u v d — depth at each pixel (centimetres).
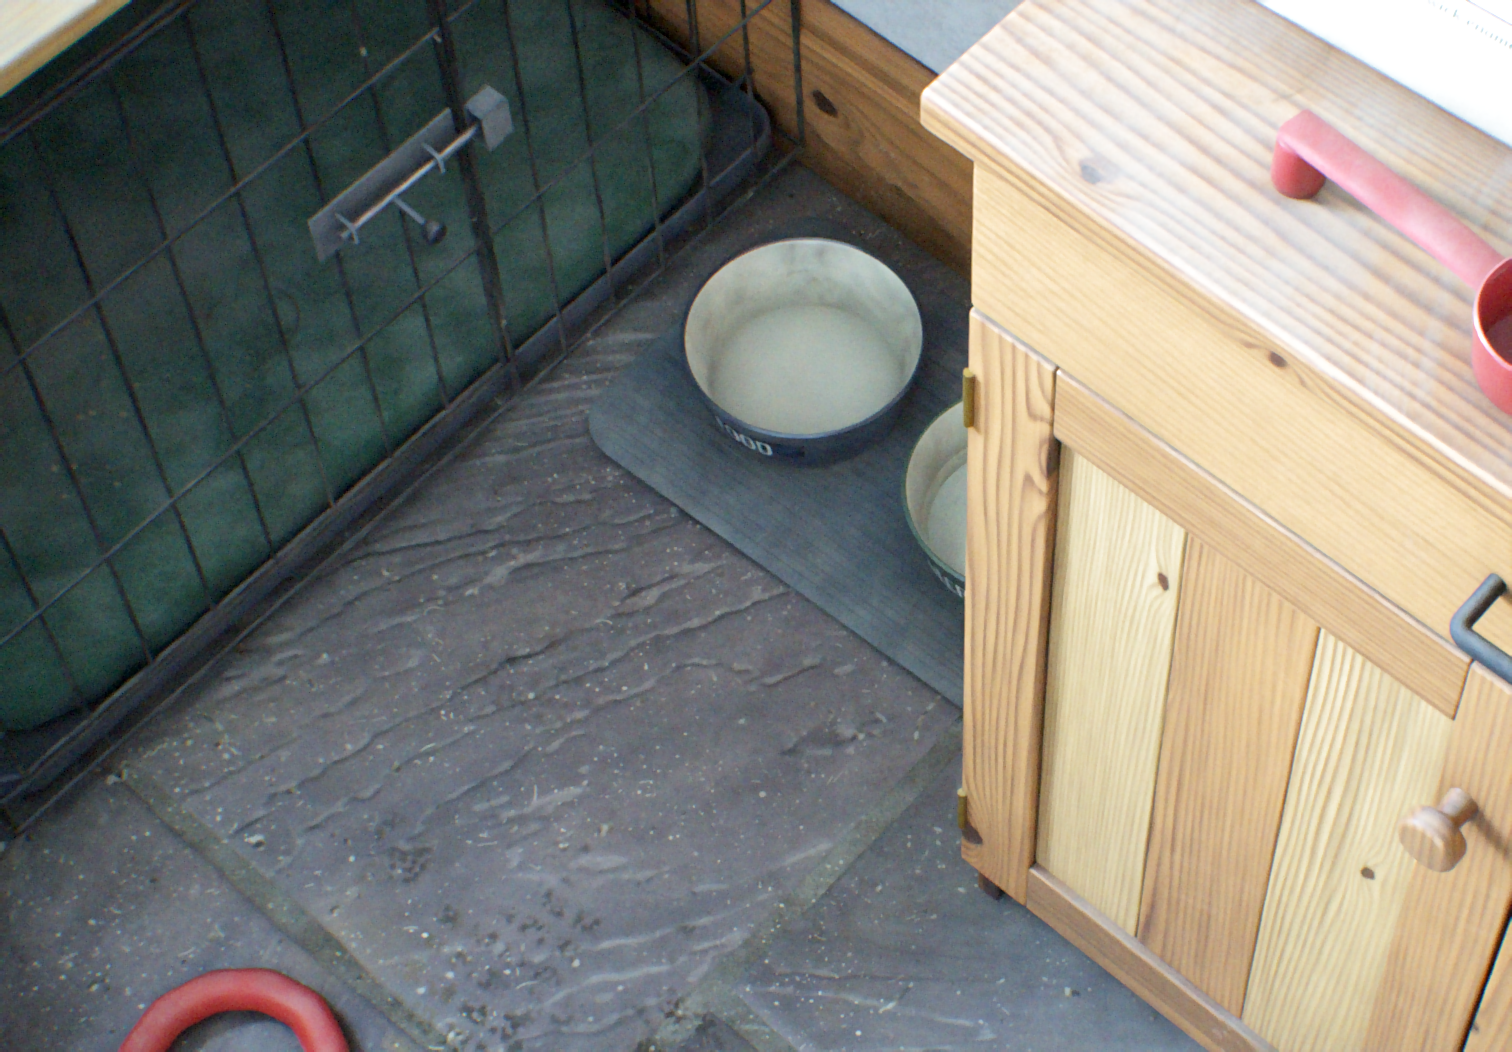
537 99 231.5
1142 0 137.7
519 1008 200.1
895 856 206.5
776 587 217.6
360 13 235.9
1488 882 151.0
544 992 200.8
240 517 211.2
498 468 222.7
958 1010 200.7
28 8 161.4
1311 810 160.6
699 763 210.0
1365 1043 173.8
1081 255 137.9
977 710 180.2
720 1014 200.6
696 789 208.9
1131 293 137.2
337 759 209.7
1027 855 190.0
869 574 217.6
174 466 213.6
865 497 221.2
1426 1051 168.9
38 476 213.2
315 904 203.9
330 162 228.4
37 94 231.4
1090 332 141.9
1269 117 134.2
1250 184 132.2
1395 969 164.7
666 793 208.7
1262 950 176.8
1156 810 174.0
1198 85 135.1
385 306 221.1
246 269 223.1
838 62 224.1
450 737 210.7
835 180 236.0
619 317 230.1
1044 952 202.9
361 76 232.6
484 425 221.5
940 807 208.5
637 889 204.8
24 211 225.9
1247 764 162.2
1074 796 180.6
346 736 210.7
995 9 208.8
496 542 219.2
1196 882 176.8
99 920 203.2
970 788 189.0
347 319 220.5
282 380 217.6
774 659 214.5
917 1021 200.2
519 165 228.2
